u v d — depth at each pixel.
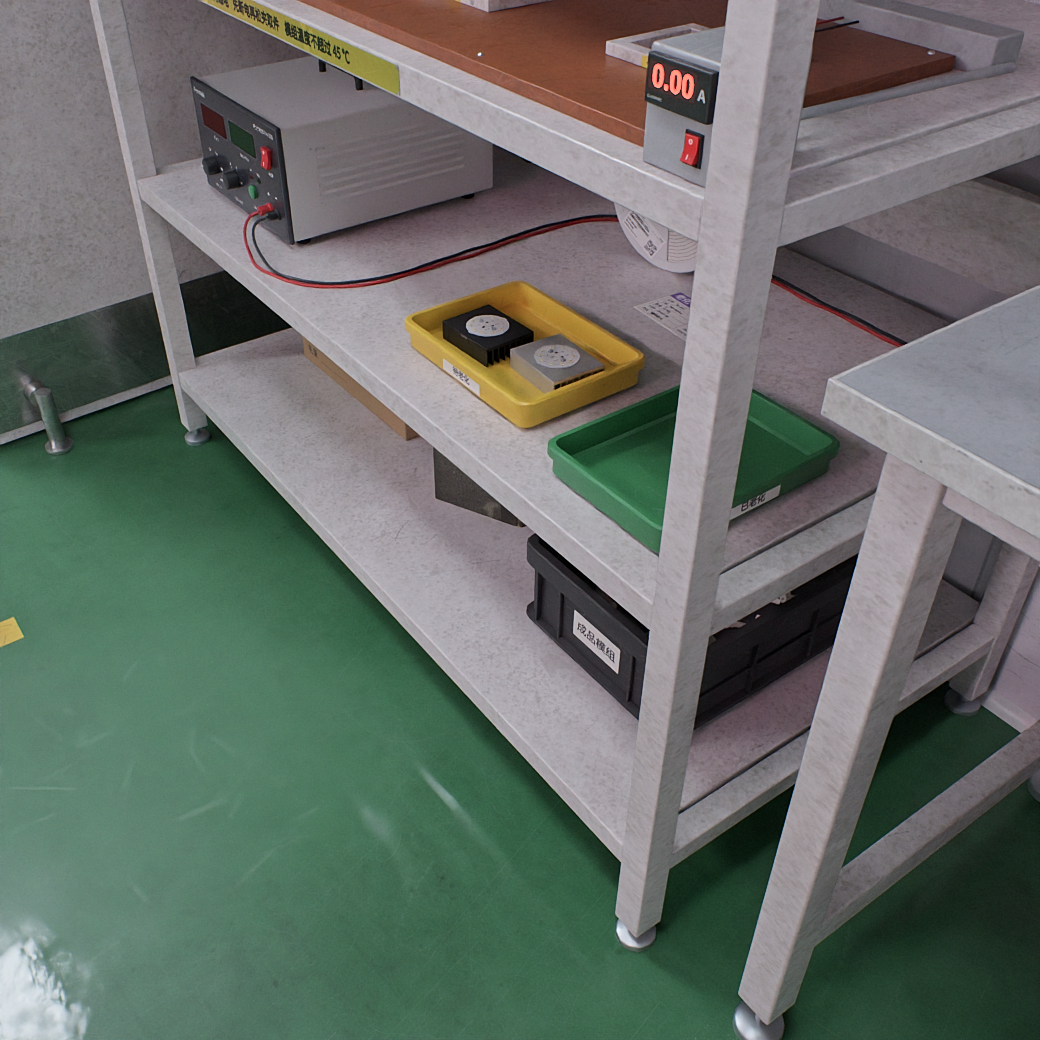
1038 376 0.627
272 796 1.308
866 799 1.302
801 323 1.236
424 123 1.402
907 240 1.188
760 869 1.228
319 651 1.498
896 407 0.601
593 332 1.159
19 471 1.834
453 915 1.184
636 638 1.130
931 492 0.633
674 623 0.851
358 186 1.395
